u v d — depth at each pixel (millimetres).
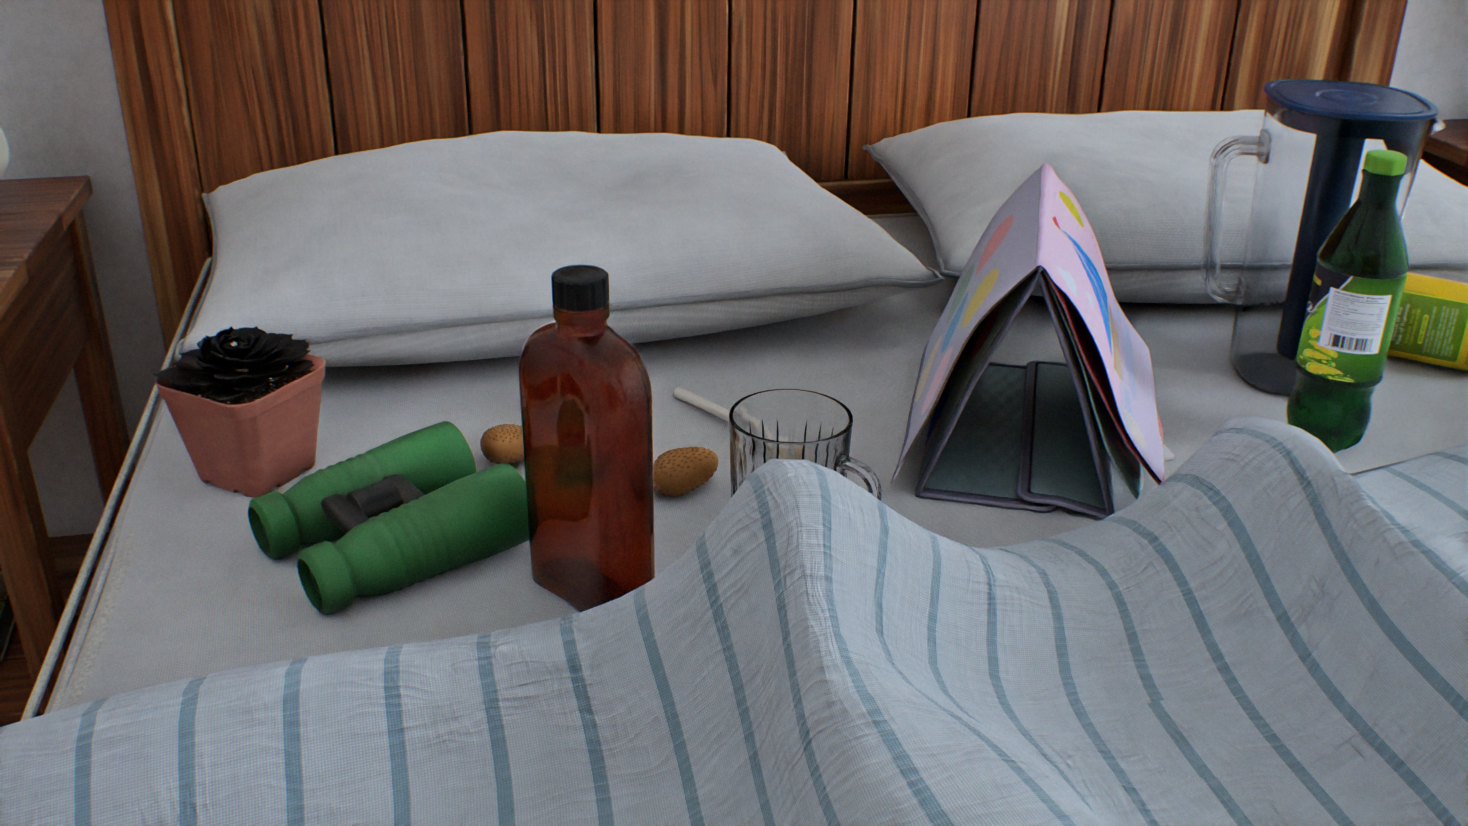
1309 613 742
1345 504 742
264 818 615
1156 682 749
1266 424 830
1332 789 668
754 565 664
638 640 690
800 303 1135
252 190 1228
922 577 726
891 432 1038
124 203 1485
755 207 1142
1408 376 1149
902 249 1161
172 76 1359
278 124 1419
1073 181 1217
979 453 1000
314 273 1028
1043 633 762
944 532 905
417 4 1396
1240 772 684
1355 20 1625
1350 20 1634
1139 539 825
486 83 1447
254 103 1405
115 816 598
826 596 641
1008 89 1578
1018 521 919
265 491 930
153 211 1413
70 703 744
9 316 1201
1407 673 675
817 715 592
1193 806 661
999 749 589
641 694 678
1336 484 755
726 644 665
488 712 663
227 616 800
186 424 916
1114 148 1323
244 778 617
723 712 656
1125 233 1184
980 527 911
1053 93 1592
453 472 900
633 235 1102
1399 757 663
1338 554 735
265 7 1366
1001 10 1534
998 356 1174
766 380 1121
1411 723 665
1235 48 1617
